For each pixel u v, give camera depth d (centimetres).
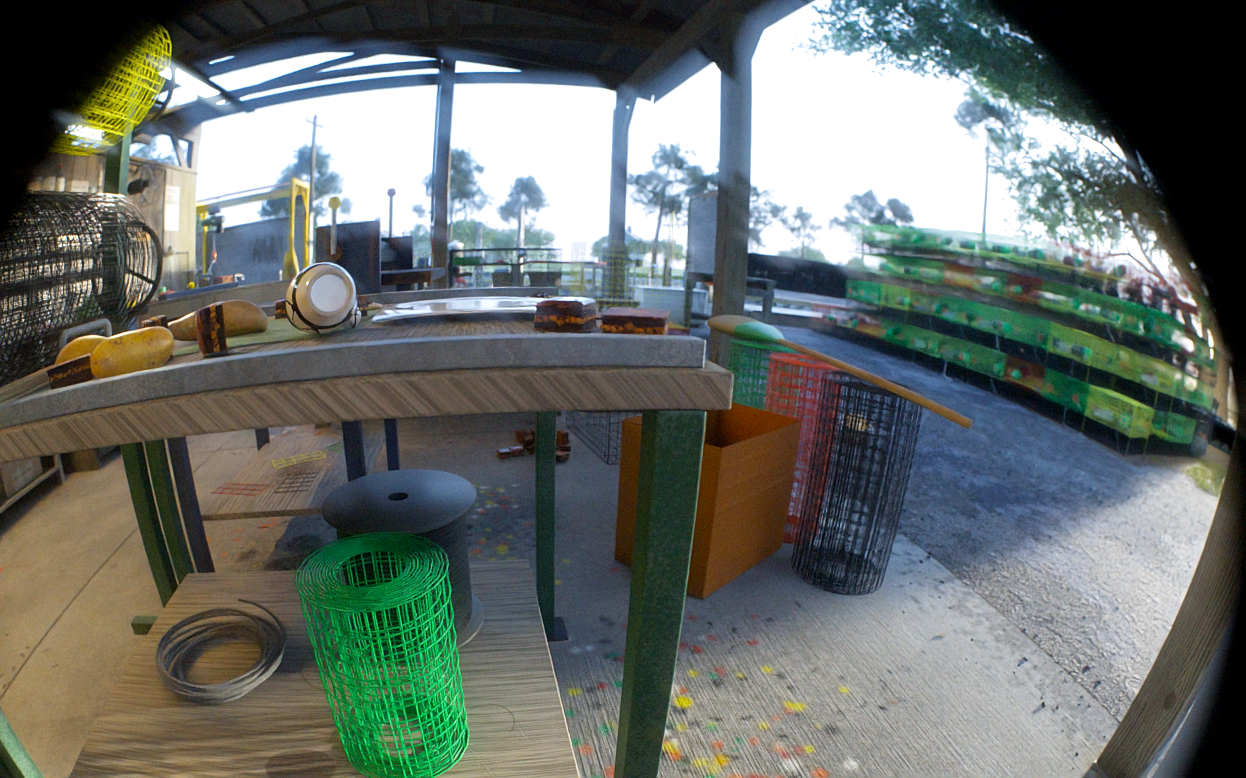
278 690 87.1
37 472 201.3
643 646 51.6
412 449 271.0
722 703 122.1
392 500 100.9
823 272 3153.2
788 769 103.2
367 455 190.7
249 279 838.2
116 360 41.0
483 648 103.3
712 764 105.5
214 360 36.3
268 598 112.2
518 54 426.3
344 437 140.3
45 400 32.0
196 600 108.2
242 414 36.4
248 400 36.1
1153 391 393.2
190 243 424.3
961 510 226.9
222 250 801.7
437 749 75.2
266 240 817.3
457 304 79.9
